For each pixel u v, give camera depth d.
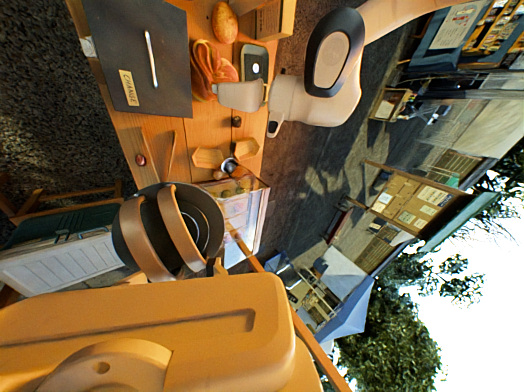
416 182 3.256
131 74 0.304
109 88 0.296
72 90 0.814
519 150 14.268
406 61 2.464
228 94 0.288
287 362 0.076
